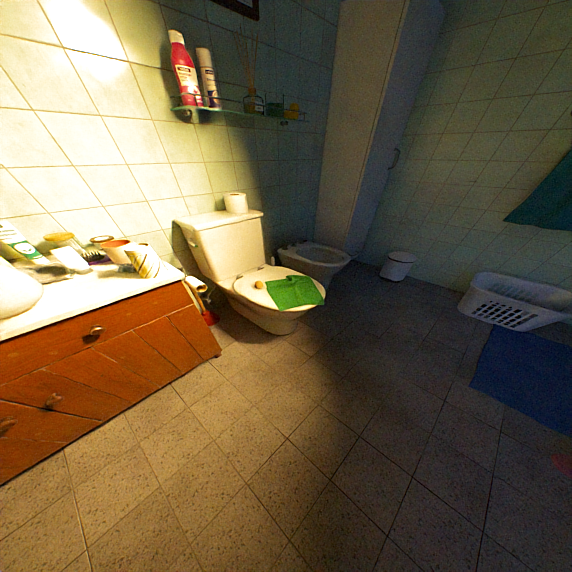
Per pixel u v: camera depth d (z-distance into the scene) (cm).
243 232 101.6
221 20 67.2
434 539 59.1
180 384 98.2
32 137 55.9
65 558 56.2
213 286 133.3
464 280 157.1
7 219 61.0
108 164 68.7
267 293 95.1
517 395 93.6
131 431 81.7
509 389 96.0
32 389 52.4
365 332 126.8
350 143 117.3
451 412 88.0
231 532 60.1
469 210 130.2
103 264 65.5
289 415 86.8
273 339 121.9
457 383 99.0
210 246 93.4
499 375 102.0
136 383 76.4
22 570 54.5
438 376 102.1
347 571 54.6
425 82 109.7
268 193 120.2
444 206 137.1
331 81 105.7
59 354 52.0
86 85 56.9
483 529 60.8
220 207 104.8
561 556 56.7
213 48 69.7
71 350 53.4
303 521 61.9
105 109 61.6
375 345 118.3
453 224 140.0
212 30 67.1
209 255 96.2
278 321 106.5
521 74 90.8
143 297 58.5
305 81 97.1
